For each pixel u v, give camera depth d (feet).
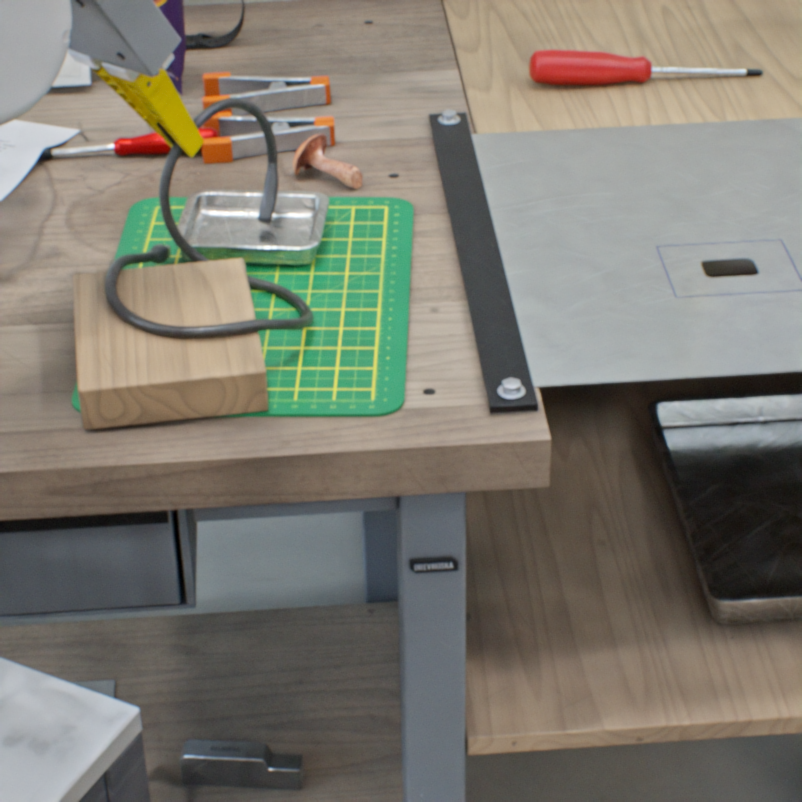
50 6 3.176
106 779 3.207
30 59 3.185
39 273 4.614
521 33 5.765
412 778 4.704
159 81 4.198
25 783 3.097
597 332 4.341
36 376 4.236
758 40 5.692
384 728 6.482
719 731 4.721
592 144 5.130
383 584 7.000
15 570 4.285
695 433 5.701
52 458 3.976
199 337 4.125
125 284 4.337
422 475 4.029
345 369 4.223
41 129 5.267
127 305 4.260
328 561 7.275
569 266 4.591
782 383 5.940
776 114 5.273
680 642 4.946
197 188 4.967
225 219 4.777
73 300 4.506
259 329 4.153
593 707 4.750
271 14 5.920
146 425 4.070
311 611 6.995
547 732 4.681
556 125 5.239
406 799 4.753
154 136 5.094
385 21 5.859
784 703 4.750
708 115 5.275
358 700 6.599
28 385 4.207
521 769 7.315
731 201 4.850
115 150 5.101
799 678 4.825
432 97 5.401
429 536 4.288
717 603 4.960
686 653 4.910
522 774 7.293
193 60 5.641
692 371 4.201
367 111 5.333
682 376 4.185
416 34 5.772
